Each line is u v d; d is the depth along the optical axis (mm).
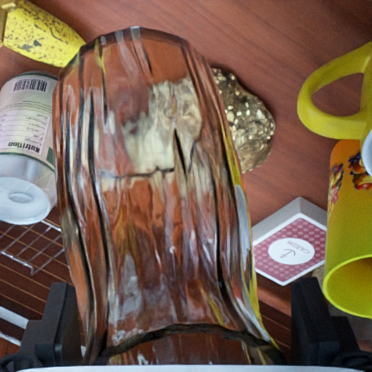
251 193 743
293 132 679
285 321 2200
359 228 599
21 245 2167
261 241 761
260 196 744
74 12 629
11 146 617
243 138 654
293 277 792
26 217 646
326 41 606
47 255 2179
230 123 648
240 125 651
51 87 658
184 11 609
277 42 614
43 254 2179
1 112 650
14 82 667
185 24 618
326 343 220
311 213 729
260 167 716
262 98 657
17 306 2399
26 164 610
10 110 644
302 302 242
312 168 705
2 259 2232
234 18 605
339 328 240
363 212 606
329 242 621
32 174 610
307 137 680
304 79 636
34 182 609
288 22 599
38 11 617
